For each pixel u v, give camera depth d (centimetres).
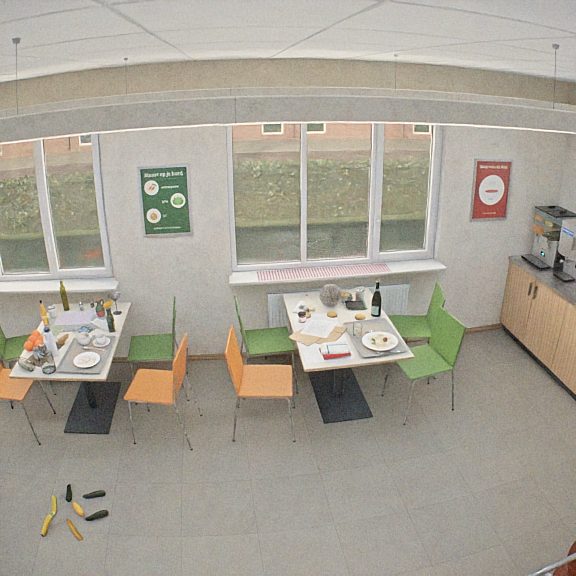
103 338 326.9
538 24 102.0
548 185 463.3
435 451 327.9
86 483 274.7
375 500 282.9
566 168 455.8
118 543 229.3
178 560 225.0
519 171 450.8
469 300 486.6
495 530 246.6
